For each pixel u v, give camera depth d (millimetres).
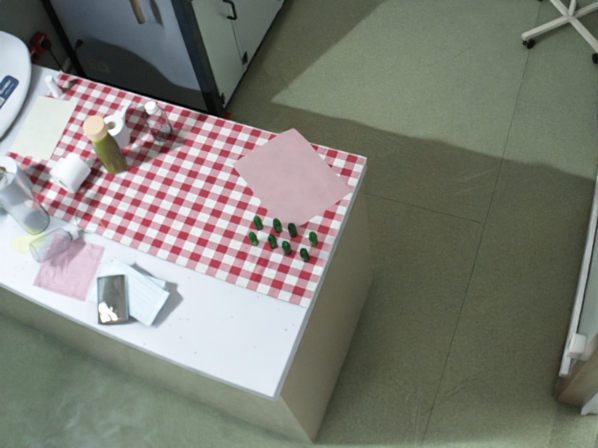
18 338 2349
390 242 2658
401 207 2754
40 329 2274
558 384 2285
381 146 2935
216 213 1799
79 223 1767
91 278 1668
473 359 2360
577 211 2732
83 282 1659
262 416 1986
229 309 1632
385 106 3064
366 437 2182
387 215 2732
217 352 1561
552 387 2285
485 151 2917
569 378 2098
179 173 1874
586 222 2700
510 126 2995
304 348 1745
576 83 3139
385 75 3172
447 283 2549
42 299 1622
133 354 1881
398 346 2394
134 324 1596
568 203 2756
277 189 1845
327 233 1767
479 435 2183
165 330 1590
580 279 2424
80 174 1805
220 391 1859
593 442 2150
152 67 2707
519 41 3298
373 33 3331
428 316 2467
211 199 1825
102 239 1741
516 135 2966
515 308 2481
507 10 3424
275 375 1529
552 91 3112
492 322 2448
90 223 1768
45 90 2055
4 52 2064
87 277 1669
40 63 2755
